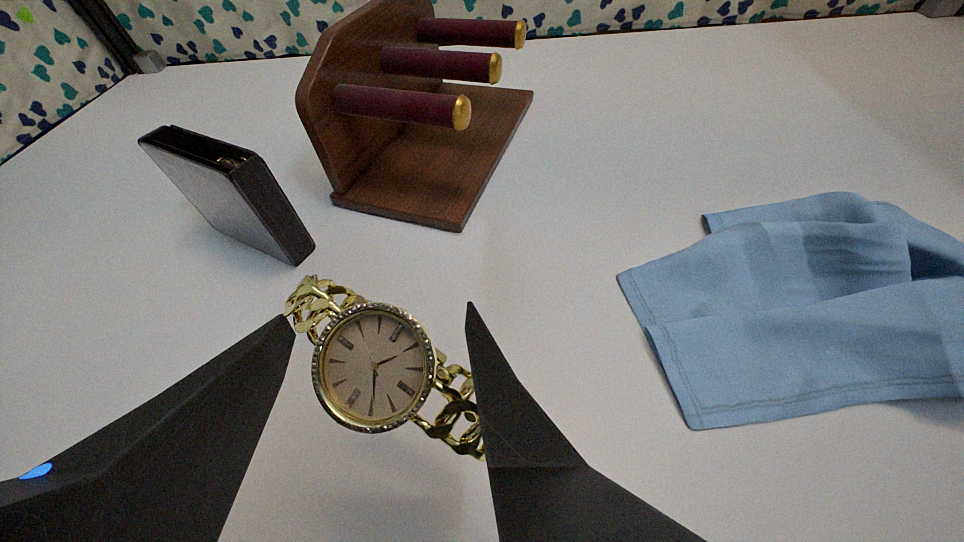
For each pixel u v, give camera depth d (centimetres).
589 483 5.0
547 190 34.3
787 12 53.5
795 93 41.1
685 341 22.7
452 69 31.9
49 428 23.8
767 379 21.4
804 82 42.4
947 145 33.5
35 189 42.2
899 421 19.8
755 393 20.9
